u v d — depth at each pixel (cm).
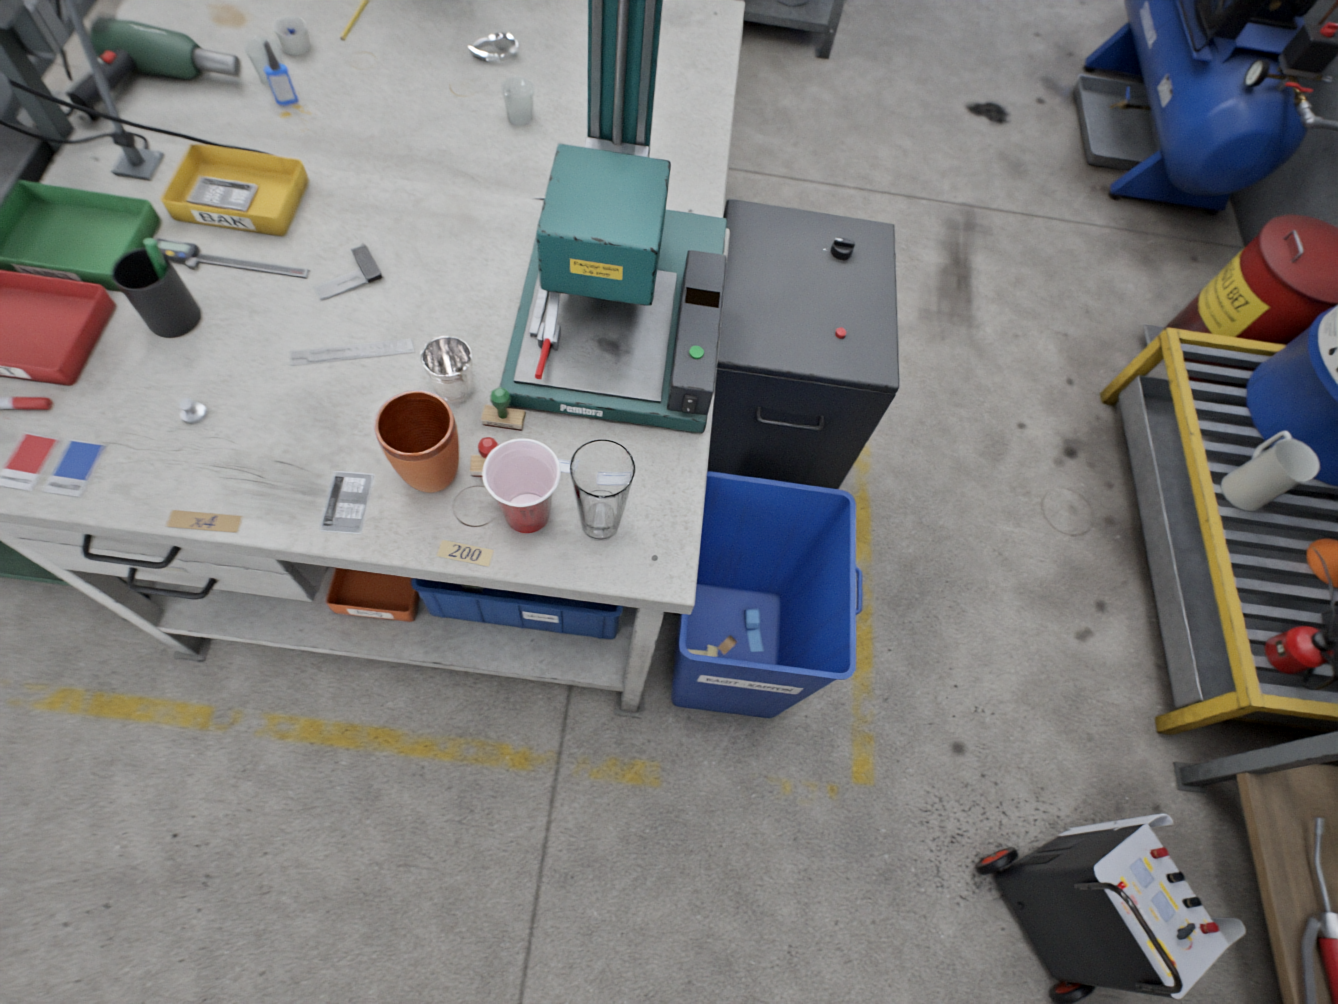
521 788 172.4
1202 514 186.3
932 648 195.7
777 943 164.0
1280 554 209.2
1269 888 159.1
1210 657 194.2
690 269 116.3
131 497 103.3
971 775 182.9
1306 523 186.1
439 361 112.6
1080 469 223.3
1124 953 137.3
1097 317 249.3
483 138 145.2
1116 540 214.3
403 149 142.1
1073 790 183.7
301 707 175.4
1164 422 224.8
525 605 152.1
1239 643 170.8
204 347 114.3
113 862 158.9
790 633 182.4
